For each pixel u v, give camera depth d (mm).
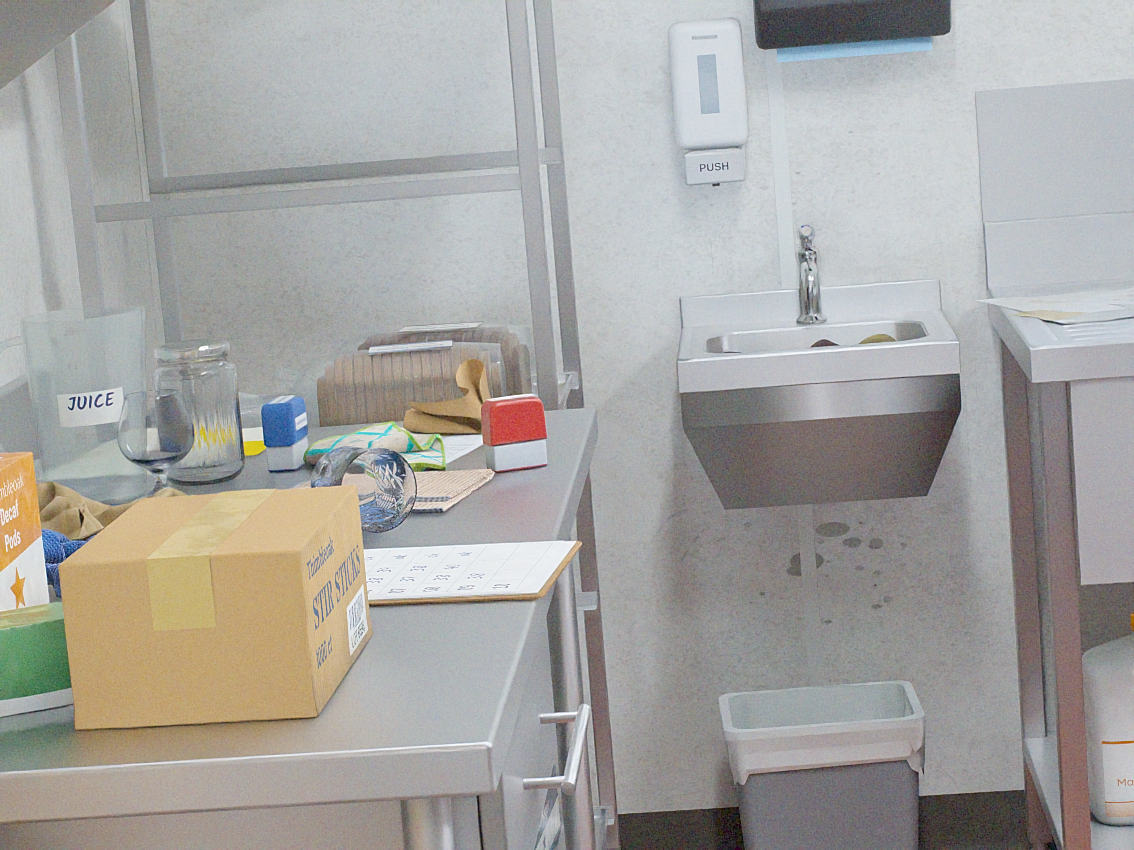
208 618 2132
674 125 4342
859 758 4173
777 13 4178
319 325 4428
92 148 3990
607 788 4195
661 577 4460
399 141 4373
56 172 3775
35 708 2229
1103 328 3862
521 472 3099
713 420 4051
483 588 2508
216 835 2193
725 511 4436
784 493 4200
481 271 4398
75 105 3598
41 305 3648
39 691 2229
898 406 4031
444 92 4356
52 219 3736
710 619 4466
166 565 2129
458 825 2179
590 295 4393
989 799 4482
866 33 4203
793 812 4199
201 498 2365
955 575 4430
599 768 4191
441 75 4352
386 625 2424
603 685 4169
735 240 4365
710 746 4500
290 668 2134
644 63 4330
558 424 3399
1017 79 4299
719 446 4095
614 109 4344
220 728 2132
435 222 4390
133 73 4281
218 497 2361
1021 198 4324
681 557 4452
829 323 4296
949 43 4296
